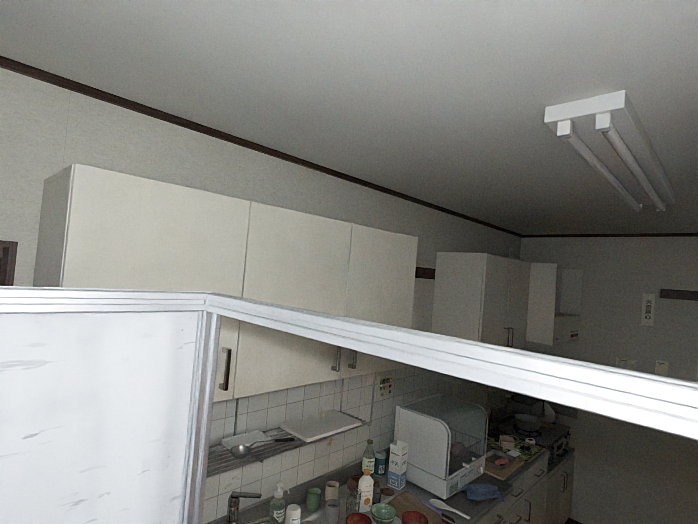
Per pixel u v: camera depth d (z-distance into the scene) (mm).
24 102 1091
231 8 772
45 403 560
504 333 2633
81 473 599
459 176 1850
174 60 991
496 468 2352
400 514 1753
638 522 2942
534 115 1137
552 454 2948
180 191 1047
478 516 1877
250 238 1205
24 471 544
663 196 1743
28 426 545
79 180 885
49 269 970
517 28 762
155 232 1006
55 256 934
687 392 240
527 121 1182
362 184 2066
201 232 1093
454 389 2873
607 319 3179
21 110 1087
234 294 1172
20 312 501
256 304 571
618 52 812
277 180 1705
